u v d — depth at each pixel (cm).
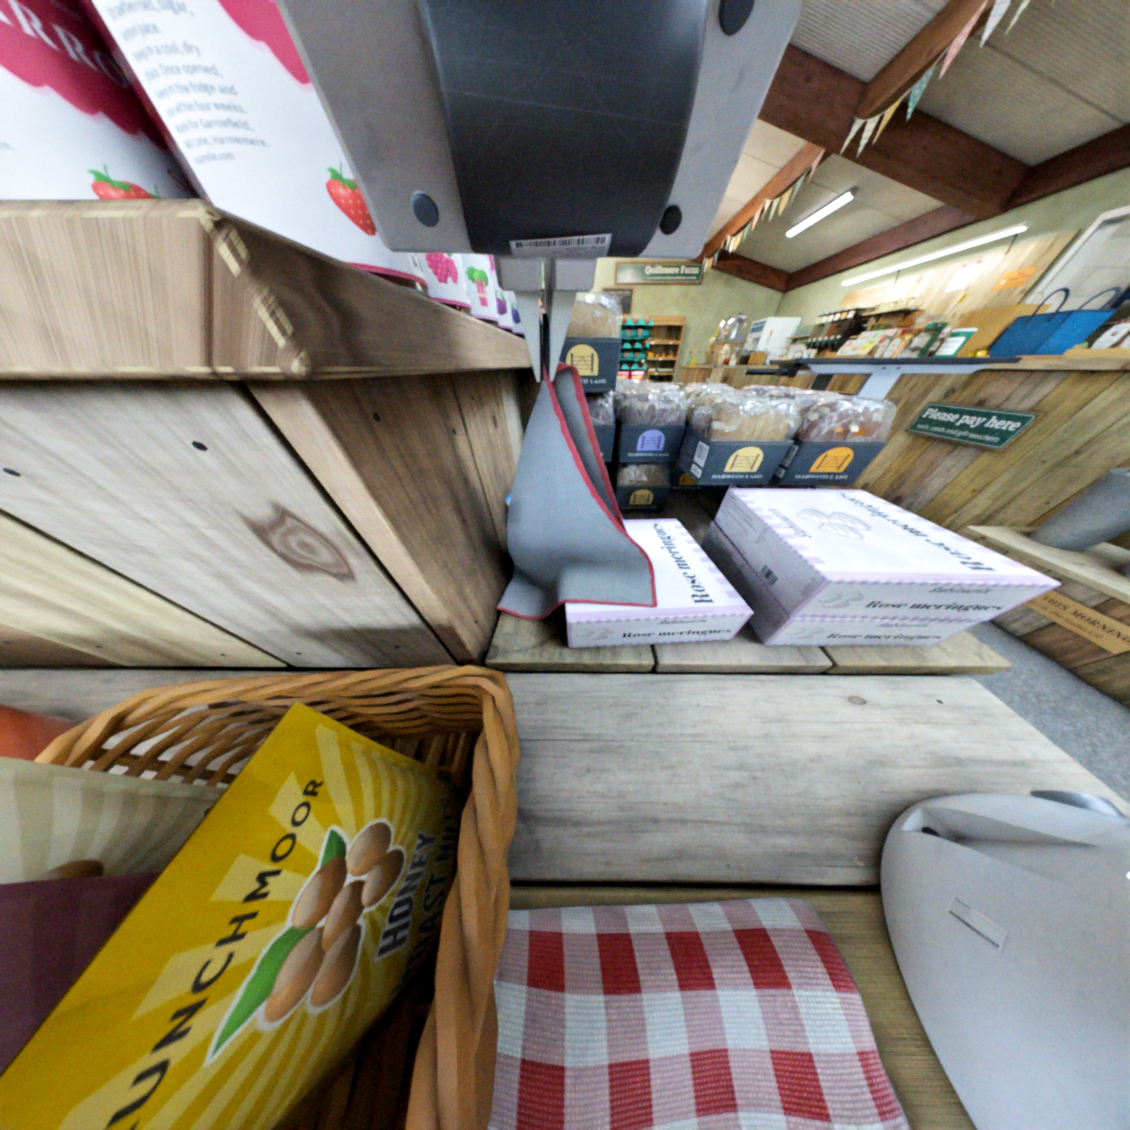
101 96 9.6
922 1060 11.7
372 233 11.2
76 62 9.1
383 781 11.2
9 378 6.9
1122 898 10.4
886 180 330.0
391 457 13.7
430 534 17.3
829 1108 10.5
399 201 7.4
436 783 15.5
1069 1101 9.1
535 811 18.3
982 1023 10.8
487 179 6.2
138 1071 5.0
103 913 7.8
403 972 10.4
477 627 25.3
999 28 195.9
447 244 8.4
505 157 5.9
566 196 6.6
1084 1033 9.4
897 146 267.9
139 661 25.8
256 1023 6.5
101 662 26.2
